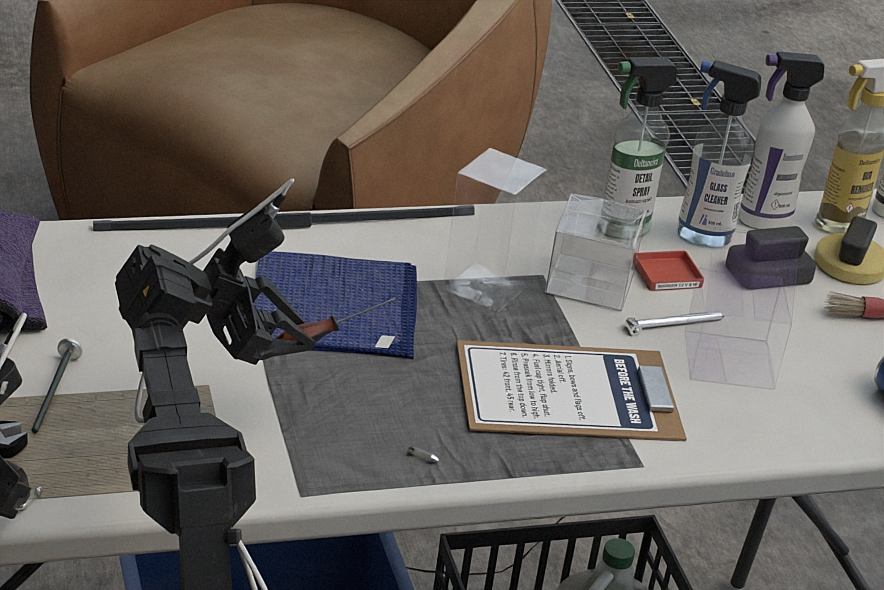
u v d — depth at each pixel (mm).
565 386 2027
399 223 2301
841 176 2347
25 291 2063
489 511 1870
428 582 2812
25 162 3770
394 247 2251
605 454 1937
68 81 3281
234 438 1550
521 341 2102
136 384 1955
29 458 1830
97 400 1922
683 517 3016
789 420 2028
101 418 1897
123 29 3339
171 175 3140
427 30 3439
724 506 3053
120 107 3191
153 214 3202
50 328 2026
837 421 2036
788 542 2991
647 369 2058
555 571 2866
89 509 1775
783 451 1977
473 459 1905
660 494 1919
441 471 1883
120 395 1934
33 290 2071
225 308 1797
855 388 2095
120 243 2191
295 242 2236
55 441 1857
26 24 4321
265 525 1803
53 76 3284
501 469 1896
